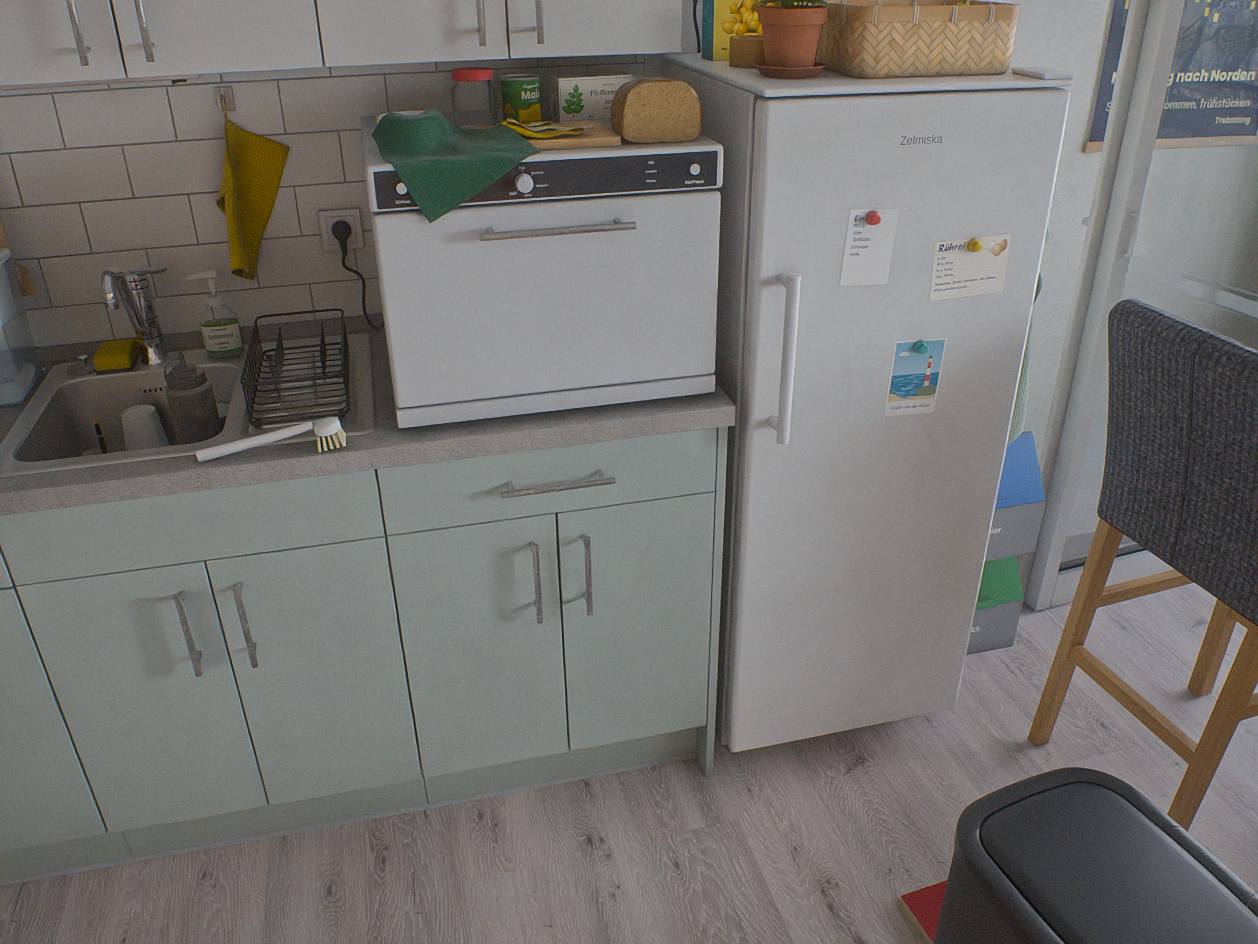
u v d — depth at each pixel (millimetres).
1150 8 2000
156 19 1482
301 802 2021
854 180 1600
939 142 1605
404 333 1555
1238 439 1575
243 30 1519
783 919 1862
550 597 1857
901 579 2030
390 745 1926
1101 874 1167
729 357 1821
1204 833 2019
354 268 2049
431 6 1569
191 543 1627
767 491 1843
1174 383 1664
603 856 1997
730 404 1736
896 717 2222
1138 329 1700
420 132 1475
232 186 1839
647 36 1673
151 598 1655
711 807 2109
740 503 1867
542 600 1856
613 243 1571
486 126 1633
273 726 1837
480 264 1534
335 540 1691
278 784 1903
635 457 1762
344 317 2089
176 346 2011
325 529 1677
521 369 1632
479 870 1969
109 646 1677
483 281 1548
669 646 1984
